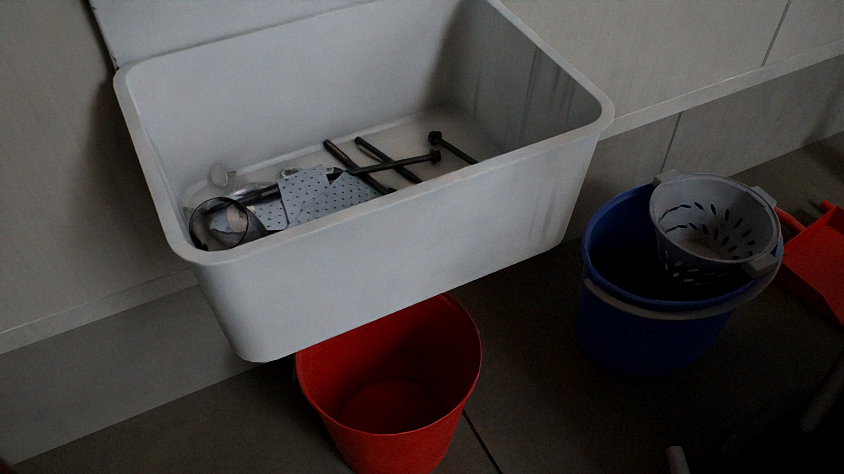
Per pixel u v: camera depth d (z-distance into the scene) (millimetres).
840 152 1781
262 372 1356
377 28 917
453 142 1000
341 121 985
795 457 994
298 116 947
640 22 1202
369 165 968
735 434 1116
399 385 1330
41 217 927
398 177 951
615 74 1264
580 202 1497
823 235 1586
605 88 1278
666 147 1505
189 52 823
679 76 1356
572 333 1413
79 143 880
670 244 1209
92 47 807
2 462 1217
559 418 1286
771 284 1494
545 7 1080
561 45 1152
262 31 847
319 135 983
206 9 804
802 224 1612
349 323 775
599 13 1142
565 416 1289
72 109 846
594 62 1217
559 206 801
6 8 739
